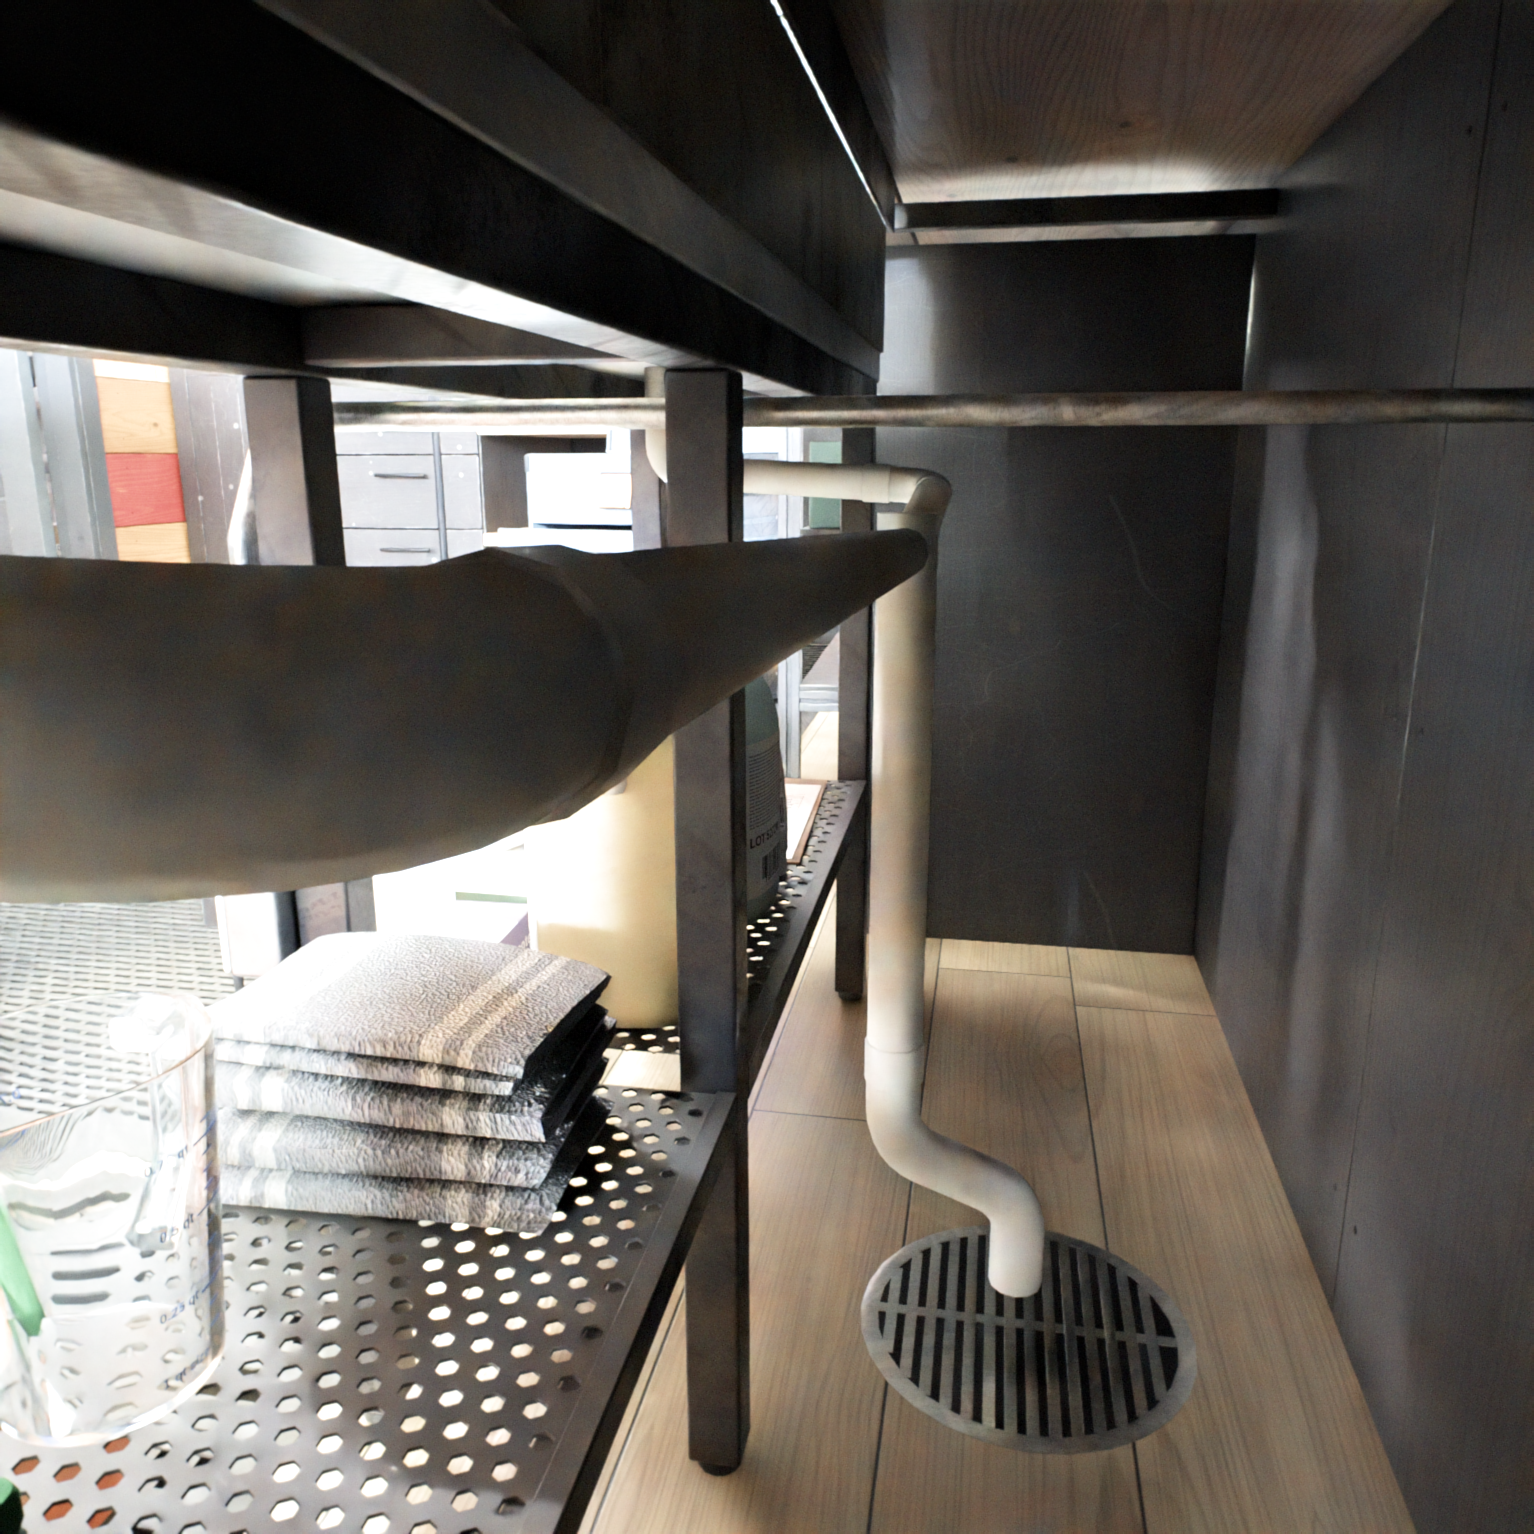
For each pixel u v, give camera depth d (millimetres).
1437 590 837
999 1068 1414
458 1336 556
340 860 118
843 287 1055
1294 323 1288
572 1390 526
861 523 1436
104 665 103
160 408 3893
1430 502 858
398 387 836
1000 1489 837
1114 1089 1367
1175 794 1681
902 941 887
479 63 333
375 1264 605
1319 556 1148
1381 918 925
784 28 741
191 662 105
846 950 1572
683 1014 762
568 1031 672
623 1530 806
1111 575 1626
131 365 3755
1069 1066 1418
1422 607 866
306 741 109
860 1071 1408
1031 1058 1438
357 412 763
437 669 118
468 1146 620
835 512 1871
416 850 124
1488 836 735
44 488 3599
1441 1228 781
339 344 702
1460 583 796
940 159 1309
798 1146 1255
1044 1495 832
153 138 211
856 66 998
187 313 609
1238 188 1455
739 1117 780
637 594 165
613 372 1255
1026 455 1609
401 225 298
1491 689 740
